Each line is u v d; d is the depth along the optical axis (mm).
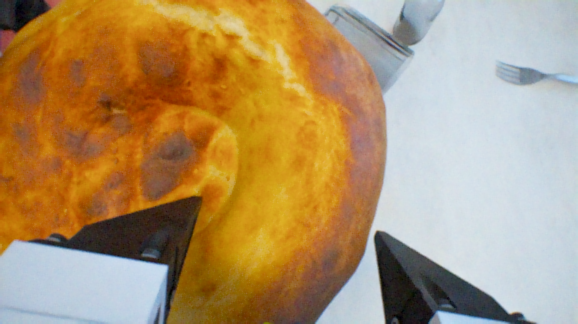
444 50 466
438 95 449
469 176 422
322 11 479
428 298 129
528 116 444
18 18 282
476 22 478
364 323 378
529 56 466
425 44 468
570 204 415
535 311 384
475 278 392
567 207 414
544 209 413
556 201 416
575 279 393
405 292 143
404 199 414
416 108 444
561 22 481
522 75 455
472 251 399
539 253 400
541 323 381
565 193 419
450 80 455
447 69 459
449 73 458
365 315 380
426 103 446
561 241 404
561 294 389
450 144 432
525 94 452
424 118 441
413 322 134
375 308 382
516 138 436
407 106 444
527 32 476
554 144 435
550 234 406
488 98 449
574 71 461
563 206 415
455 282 146
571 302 387
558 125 441
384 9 481
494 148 432
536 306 385
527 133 438
